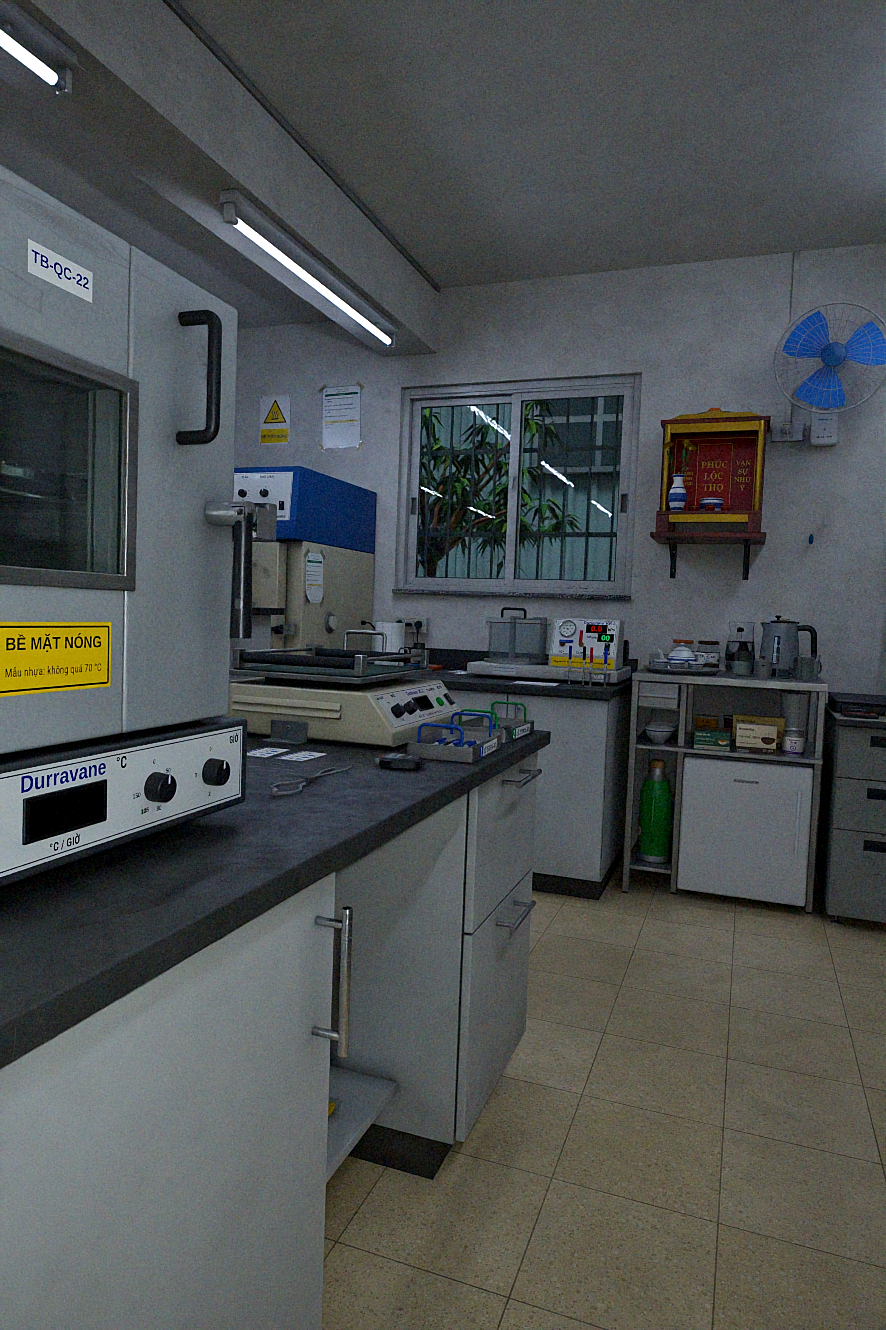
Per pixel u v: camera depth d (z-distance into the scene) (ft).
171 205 9.950
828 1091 6.282
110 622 2.561
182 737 2.923
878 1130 5.816
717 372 11.688
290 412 14.017
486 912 5.213
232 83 7.854
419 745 4.870
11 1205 1.829
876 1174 5.346
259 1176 2.810
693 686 11.861
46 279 2.265
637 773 12.277
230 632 2.967
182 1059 2.377
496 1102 5.978
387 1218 4.796
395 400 13.365
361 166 9.534
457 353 12.980
